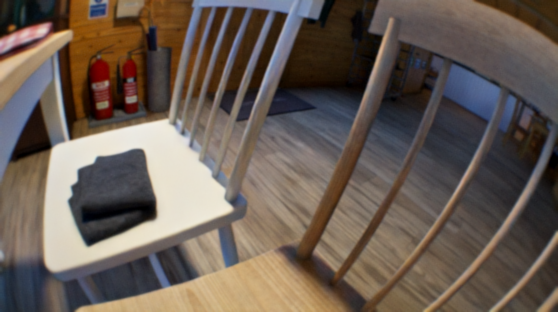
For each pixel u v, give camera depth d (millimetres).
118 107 1661
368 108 279
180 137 617
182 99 1997
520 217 1212
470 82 4304
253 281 320
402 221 1119
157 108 1707
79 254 273
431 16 208
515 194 1518
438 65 4891
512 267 795
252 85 2439
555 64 95
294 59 2541
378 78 266
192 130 572
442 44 206
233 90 2332
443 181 1515
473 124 3320
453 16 187
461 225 1118
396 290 769
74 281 554
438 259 904
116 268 671
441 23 201
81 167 430
